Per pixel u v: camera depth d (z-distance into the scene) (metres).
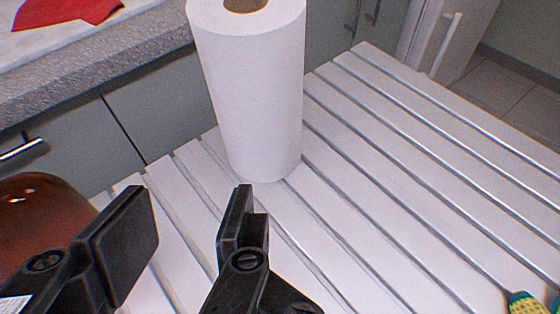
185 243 0.398
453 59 1.501
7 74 0.493
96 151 0.654
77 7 0.577
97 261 0.100
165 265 0.383
